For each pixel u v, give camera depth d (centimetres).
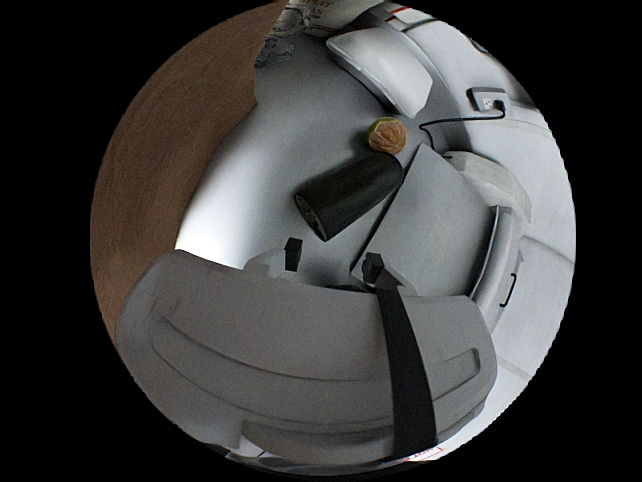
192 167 10.0
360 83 18.2
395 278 8.8
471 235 27.6
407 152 28.2
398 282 8.6
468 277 27.3
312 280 25.9
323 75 15.2
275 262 8.6
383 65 11.8
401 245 28.1
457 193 27.9
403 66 12.3
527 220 15.4
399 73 12.6
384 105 21.8
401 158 27.8
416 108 18.1
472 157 25.6
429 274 27.8
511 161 19.1
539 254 19.8
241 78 6.3
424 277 27.8
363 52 10.2
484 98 10.0
